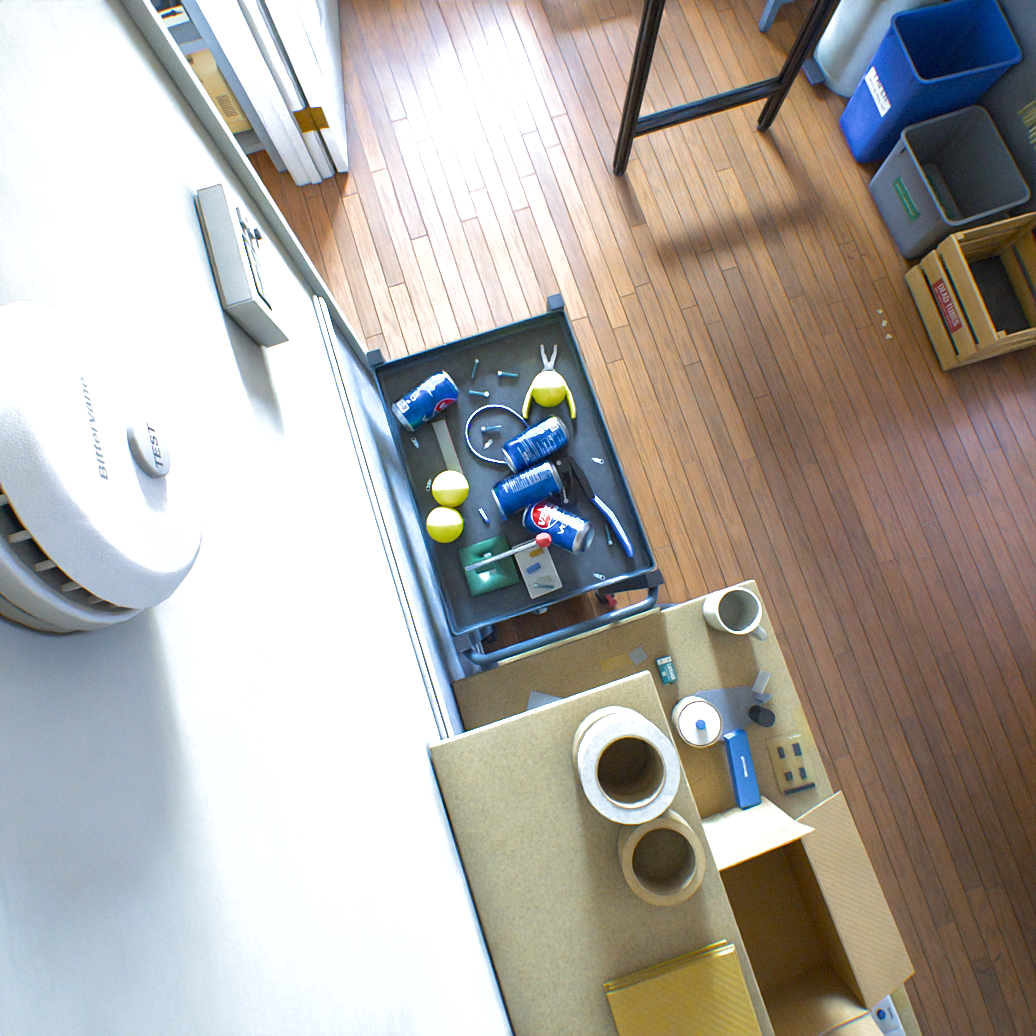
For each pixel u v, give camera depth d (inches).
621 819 28.67
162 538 10.41
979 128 80.83
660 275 86.21
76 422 9.04
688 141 89.40
